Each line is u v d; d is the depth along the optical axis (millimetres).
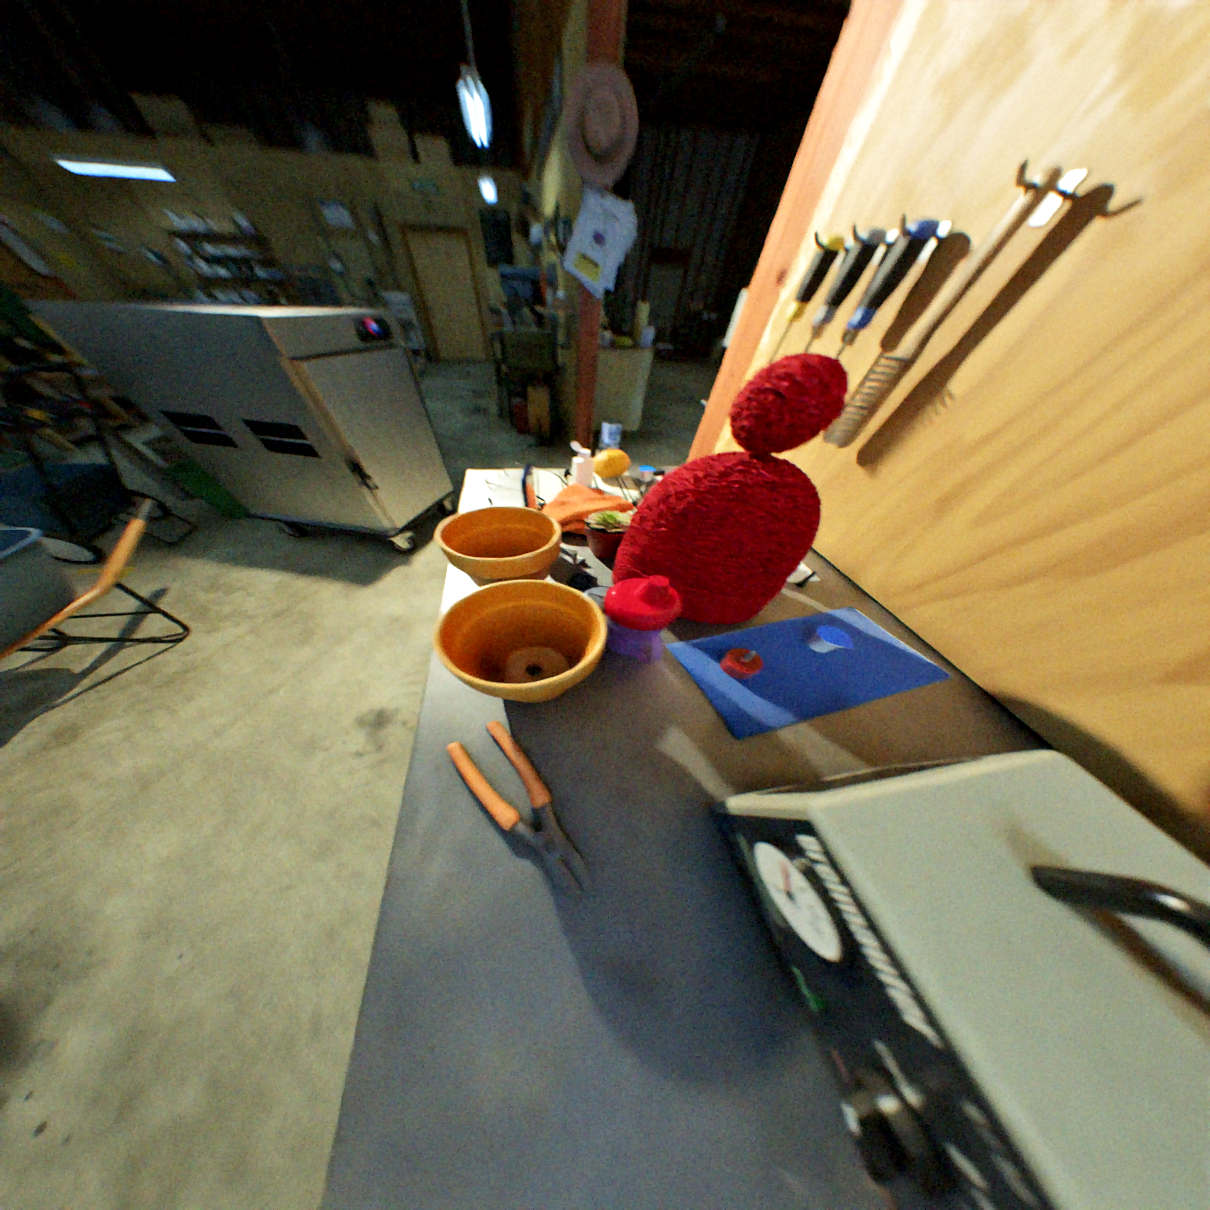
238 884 829
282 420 1210
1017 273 311
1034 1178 98
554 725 327
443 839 256
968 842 153
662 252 8556
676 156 7313
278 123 6439
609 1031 192
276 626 1453
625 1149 166
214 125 6380
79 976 712
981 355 341
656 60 5288
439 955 212
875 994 142
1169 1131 100
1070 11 267
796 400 237
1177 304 238
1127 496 267
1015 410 322
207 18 4863
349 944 760
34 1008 679
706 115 6898
